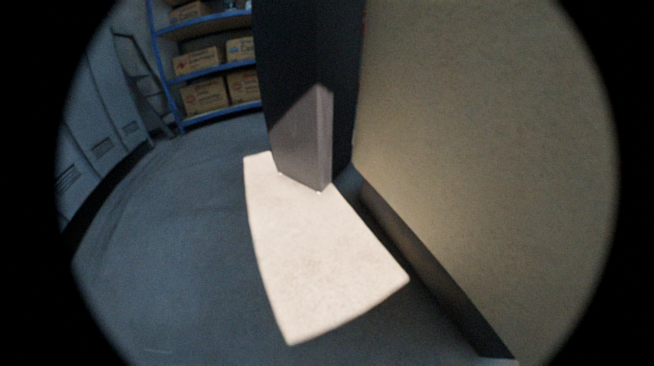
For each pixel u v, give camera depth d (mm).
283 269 268
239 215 362
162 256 216
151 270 177
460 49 97
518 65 56
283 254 294
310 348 155
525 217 81
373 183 342
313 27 176
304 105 284
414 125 196
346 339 170
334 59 251
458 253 166
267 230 337
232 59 800
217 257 261
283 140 387
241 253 281
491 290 111
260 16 191
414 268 266
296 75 249
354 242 327
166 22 436
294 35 197
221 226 326
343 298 230
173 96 896
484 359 87
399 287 243
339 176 513
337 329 185
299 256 294
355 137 363
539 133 60
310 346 158
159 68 476
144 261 183
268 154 612
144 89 651
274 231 337
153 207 323
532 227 73
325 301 225
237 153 618
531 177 73
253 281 238
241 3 703
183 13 398
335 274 268
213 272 232
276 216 372
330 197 436
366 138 318
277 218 368
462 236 158
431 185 196
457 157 149
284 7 165
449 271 182
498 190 108
